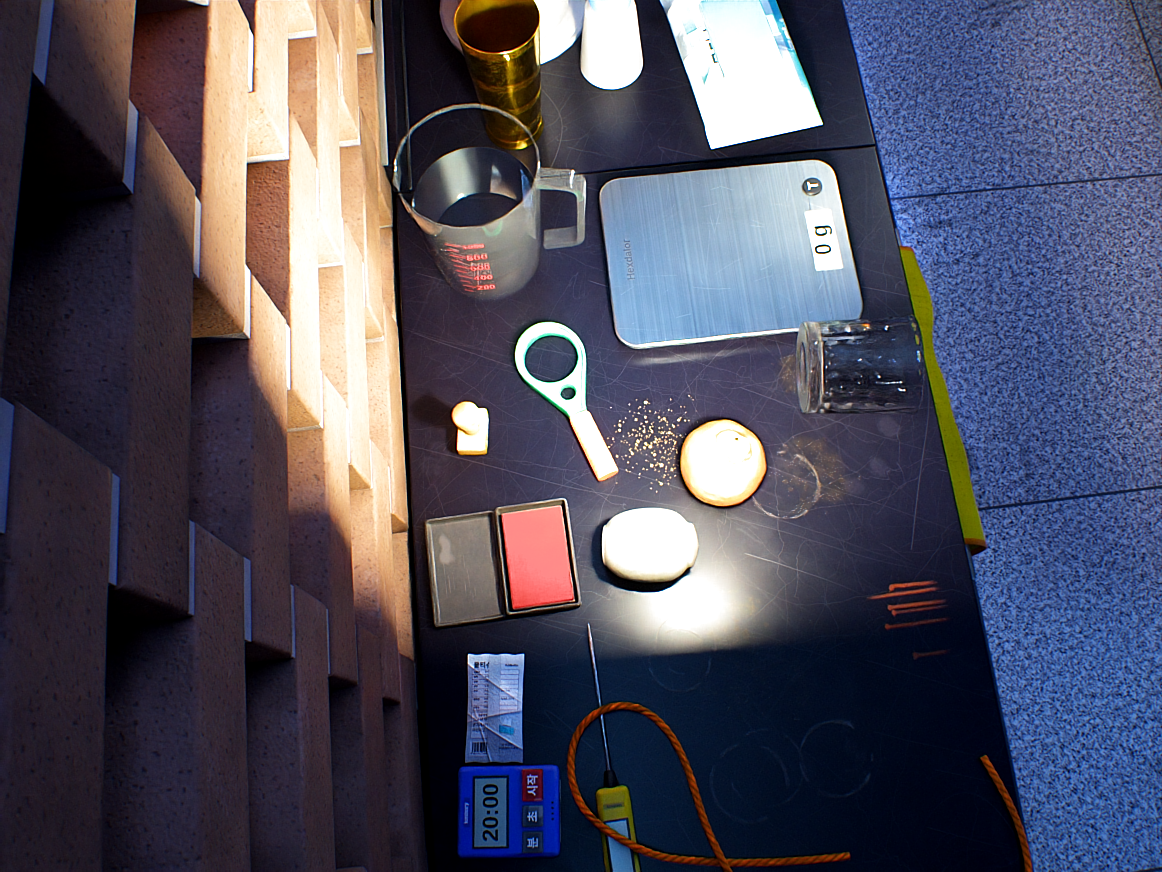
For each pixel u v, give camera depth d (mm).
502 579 883
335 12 845
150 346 395
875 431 929
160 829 389
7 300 294
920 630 872
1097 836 1647
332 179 752
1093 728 1702
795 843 820
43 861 277
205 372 522
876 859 815
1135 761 1683
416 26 1077
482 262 893
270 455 536
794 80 994
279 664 542
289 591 541
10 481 290
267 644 499
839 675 861
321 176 719
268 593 507
